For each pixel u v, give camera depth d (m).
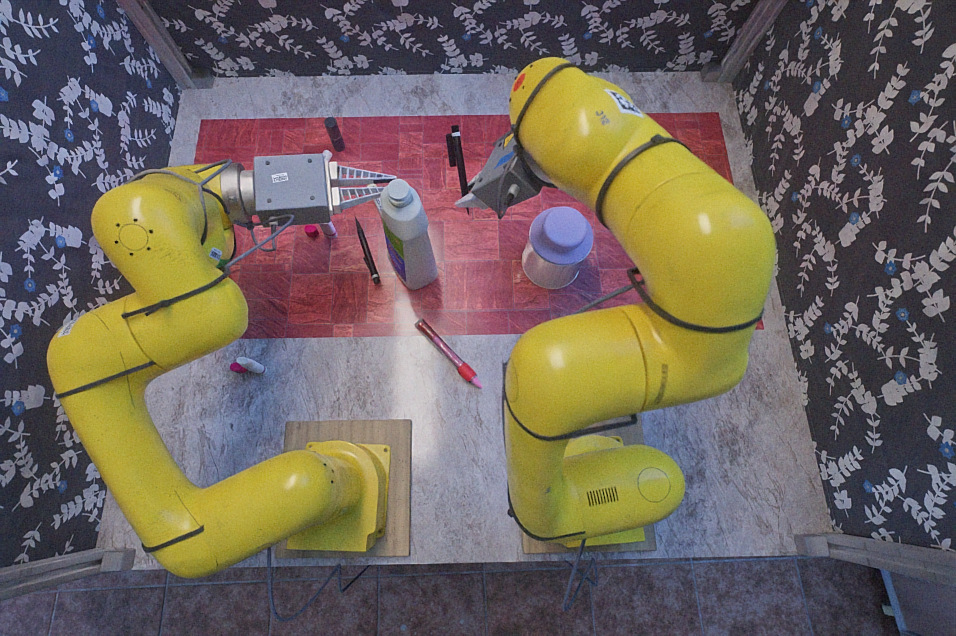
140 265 0.416
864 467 0.676
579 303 0.843
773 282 0.856
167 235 0.420
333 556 0.712
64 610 1.507
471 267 0.862
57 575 0.628
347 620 1.498
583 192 0.393
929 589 1.328
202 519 0.464
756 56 0.902
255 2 0.832
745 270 0.290
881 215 0.642
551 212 0.746
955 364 0.551
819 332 0.756
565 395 0.335
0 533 0.581
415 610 1.507
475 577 1.535
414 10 0.851
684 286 0.302
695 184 0.310
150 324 0.435
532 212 0.895
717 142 0.941
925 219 0.583
